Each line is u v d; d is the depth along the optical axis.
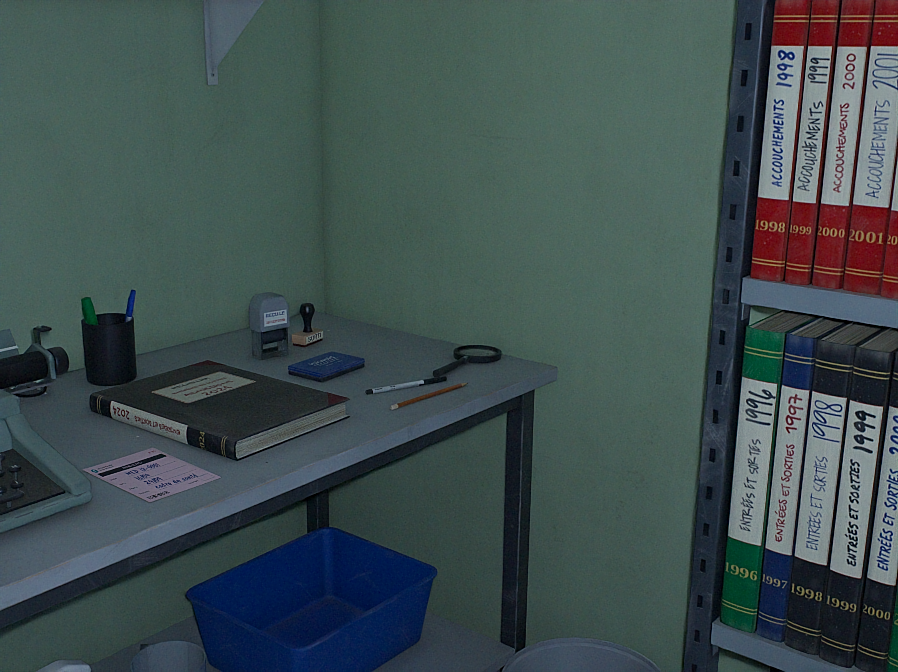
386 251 2.085
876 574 1.224
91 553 1.144
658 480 1.800
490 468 2.030
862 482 1.204
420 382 1.715
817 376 1.215
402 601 1.867
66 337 1.762
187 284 1.938
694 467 1.752
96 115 1.733
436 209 1.984
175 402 1.529
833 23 1.127
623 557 1.878
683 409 1.743
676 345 1.727
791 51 1.156
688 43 1.610
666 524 1.808
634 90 1.682
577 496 1.914
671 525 1.802
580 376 1.857
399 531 2.223
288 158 2.075
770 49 1.188
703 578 1.350
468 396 1.670
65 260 1.735
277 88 2.022
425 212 2.003
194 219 1.924
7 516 1.170
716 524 1.322
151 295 1.880
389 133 2.019
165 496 1.284
